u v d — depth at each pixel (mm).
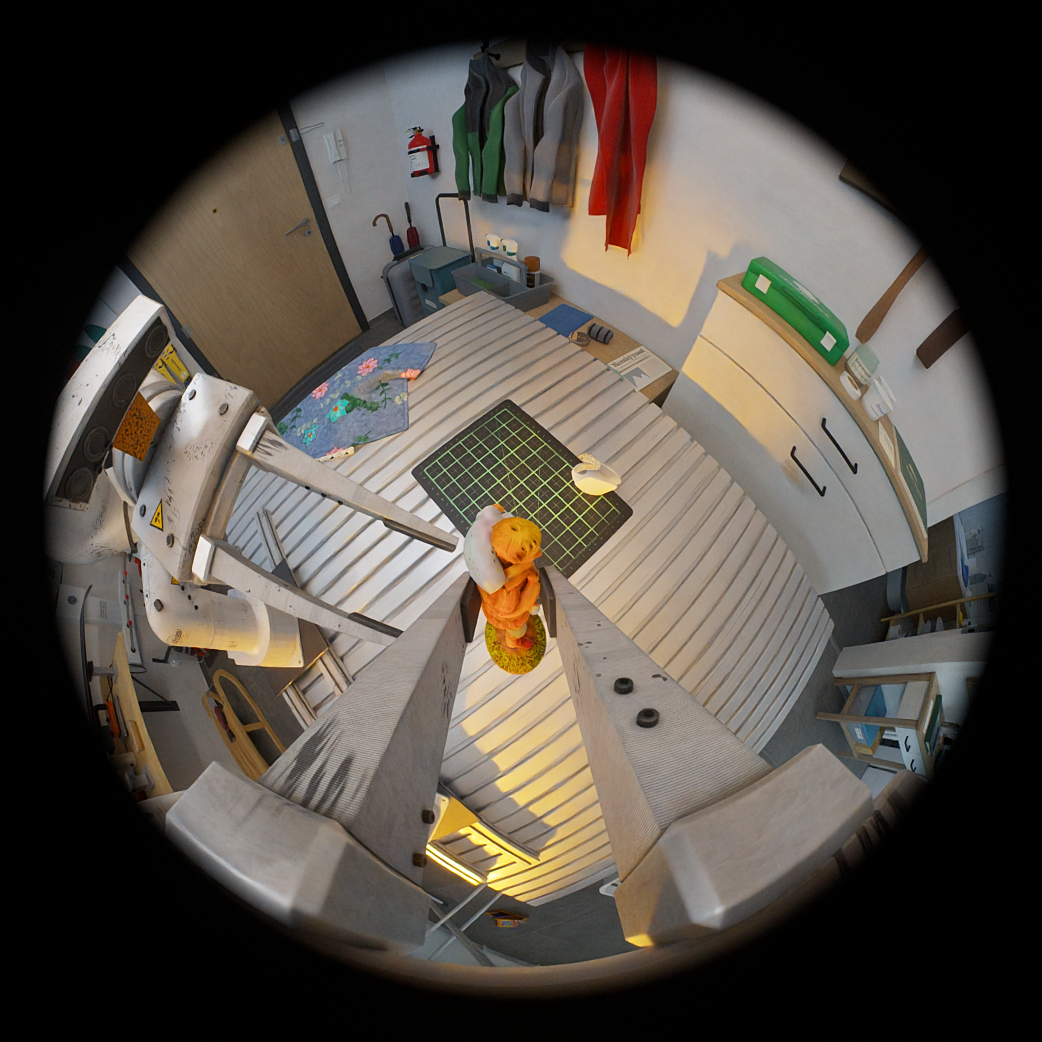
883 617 996
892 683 438
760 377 489
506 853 273
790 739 865
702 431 752
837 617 1063
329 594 444
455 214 993
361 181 680
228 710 723
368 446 530
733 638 425
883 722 344
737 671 395
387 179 772
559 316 1040
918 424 220
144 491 58
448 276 1101
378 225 1074
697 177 293
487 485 498
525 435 528
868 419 299
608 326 1030
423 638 57
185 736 430
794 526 642
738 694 381
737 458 703
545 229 827
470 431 532
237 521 488
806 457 498
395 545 471
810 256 255
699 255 540
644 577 452
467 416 545
